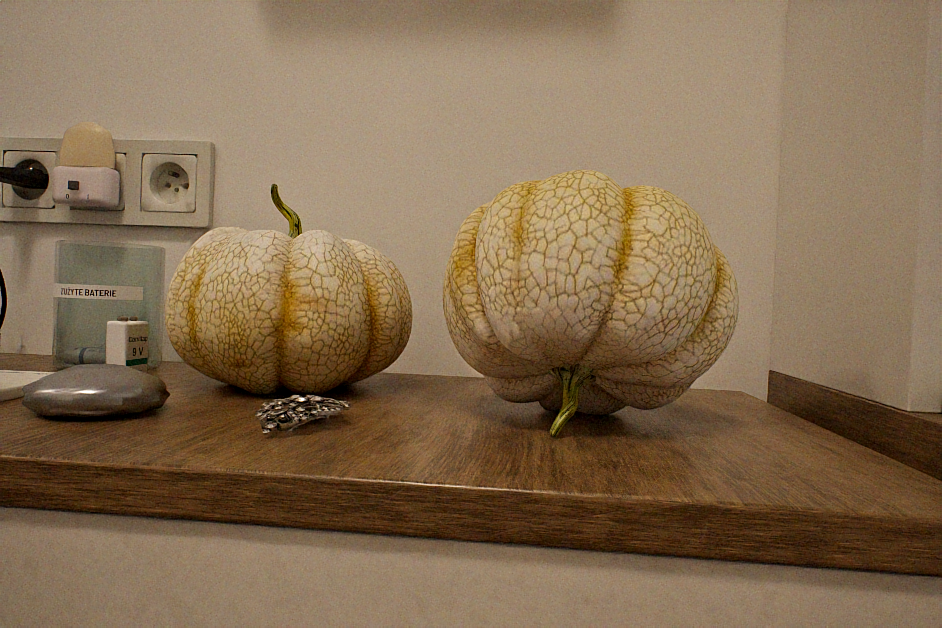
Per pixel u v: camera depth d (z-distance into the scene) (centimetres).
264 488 27.5
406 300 51.0
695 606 26.3
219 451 30.6
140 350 51.3
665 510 26.0
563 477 28.5
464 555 27.1
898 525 25.2
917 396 37.7
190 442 32.1
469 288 38.3
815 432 41.5
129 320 52.0
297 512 27.4
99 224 65.9
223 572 28.1
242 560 28.0
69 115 66.6
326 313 44.1
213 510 27.7
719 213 60.9
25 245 67.2
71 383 35.9
